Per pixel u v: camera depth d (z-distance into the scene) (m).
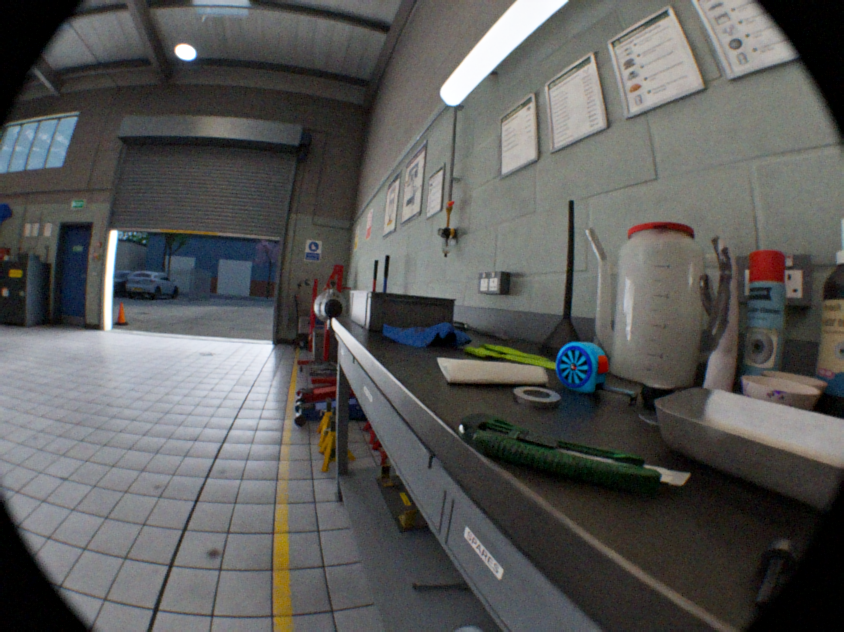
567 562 0.099
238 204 4.391
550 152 0.831
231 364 3.171
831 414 0.126
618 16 0.488
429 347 0.636
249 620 0.474
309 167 4.892
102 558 0.415
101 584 0.328
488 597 0.182
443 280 1.570
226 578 0.597
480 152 1.261
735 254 0.354
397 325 0.863
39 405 0.950
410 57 2.632
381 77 4.382
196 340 4.162
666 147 0.472
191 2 2.150
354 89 5.046
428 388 0.328
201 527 0.780
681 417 0.138
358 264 4.213
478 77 1.049
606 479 0.129
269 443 1.592
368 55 4.168
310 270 5.074
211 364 3.012
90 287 3.314
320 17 3.077
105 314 3.501
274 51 3.766
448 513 0.267
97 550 0.429
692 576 0.055
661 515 0.097
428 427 0.259
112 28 1.896
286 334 4.974
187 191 3.984
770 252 0.234
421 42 2.299
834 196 0.151
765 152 0.261
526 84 0.930
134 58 2.762
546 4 0.589
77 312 3.286
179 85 3.582
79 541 0.409
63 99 2.328
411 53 2.613
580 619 0.085
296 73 4.290
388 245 2.691
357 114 5.137
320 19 3.236
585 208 0.725
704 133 0.377
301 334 4.622
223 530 0.809
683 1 0.294
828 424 0.077
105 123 2.979
